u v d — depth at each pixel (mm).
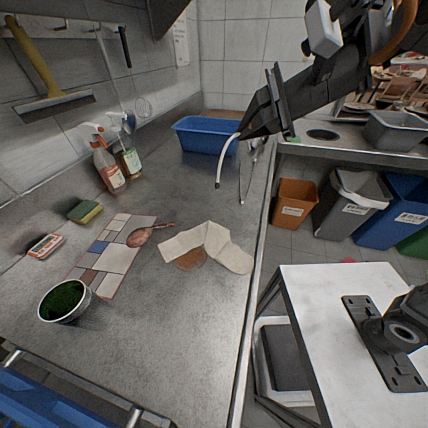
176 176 808
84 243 542
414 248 1401
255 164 882
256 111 295
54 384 521
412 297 288
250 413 862
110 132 716
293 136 311
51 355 348
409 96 3780
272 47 1165
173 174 820
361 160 978
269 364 836
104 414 478
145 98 865
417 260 1453
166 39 917
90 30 549
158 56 888
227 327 380
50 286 447
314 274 499
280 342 859
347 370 353
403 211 1193
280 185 1689
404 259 1461
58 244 532
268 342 860
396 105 1207
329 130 1209
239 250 512
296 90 253
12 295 431
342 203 1283
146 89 858
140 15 731
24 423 221
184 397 306
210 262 492
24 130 463
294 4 1013
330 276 494
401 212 1202
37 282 454
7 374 306
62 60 509
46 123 505
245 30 1145
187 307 409
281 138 1115
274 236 1641
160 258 502
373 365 359
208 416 290
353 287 472
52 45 480
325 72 217
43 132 503
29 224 505
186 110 1263
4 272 488
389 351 355
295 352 831
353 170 1443
